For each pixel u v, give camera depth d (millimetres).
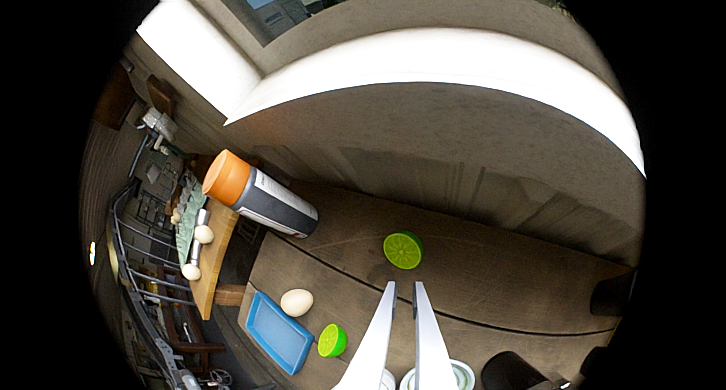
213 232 344
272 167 487
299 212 265
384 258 242
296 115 150
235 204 181
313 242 298
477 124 84
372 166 247
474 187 179
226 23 103
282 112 151
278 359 214
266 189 207
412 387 139
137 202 2348
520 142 74
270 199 214
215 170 153
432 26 91
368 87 77
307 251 296
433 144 120
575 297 88
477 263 189
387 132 130
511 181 139
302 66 141
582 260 102
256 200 196
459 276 193
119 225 1529
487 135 86
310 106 131
